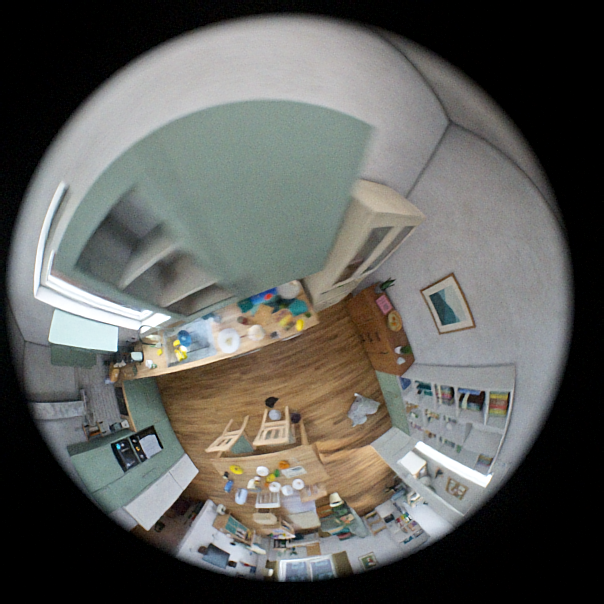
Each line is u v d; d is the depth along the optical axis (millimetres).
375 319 1343
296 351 1886
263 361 1812
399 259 1054
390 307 1308
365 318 1550
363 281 1849
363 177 457
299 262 555
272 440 750
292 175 190
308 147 133
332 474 793
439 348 697
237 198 199
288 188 219
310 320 1177
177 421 1125
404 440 693
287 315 1050
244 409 1462
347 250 508
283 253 451
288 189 222
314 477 505
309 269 659
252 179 172
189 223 190
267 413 1458
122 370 693
